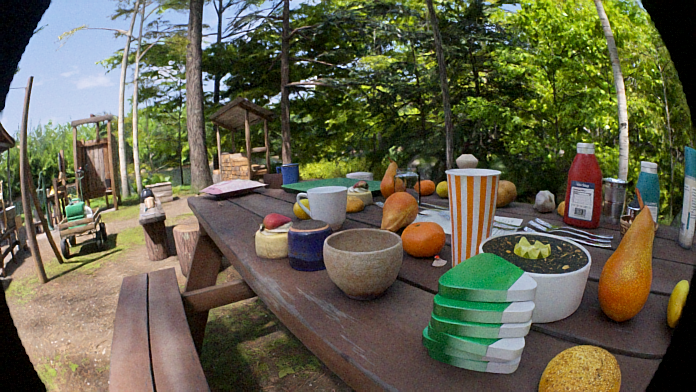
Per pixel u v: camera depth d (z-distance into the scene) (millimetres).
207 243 1057
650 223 141
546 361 161
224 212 814
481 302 181
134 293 875
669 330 90
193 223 2136
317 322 266
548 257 244
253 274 386
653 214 286
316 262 387
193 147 6975
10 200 2723
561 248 259
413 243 400
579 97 2386
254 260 435
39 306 1058
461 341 174
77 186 4416
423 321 254
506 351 154
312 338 257
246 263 422
